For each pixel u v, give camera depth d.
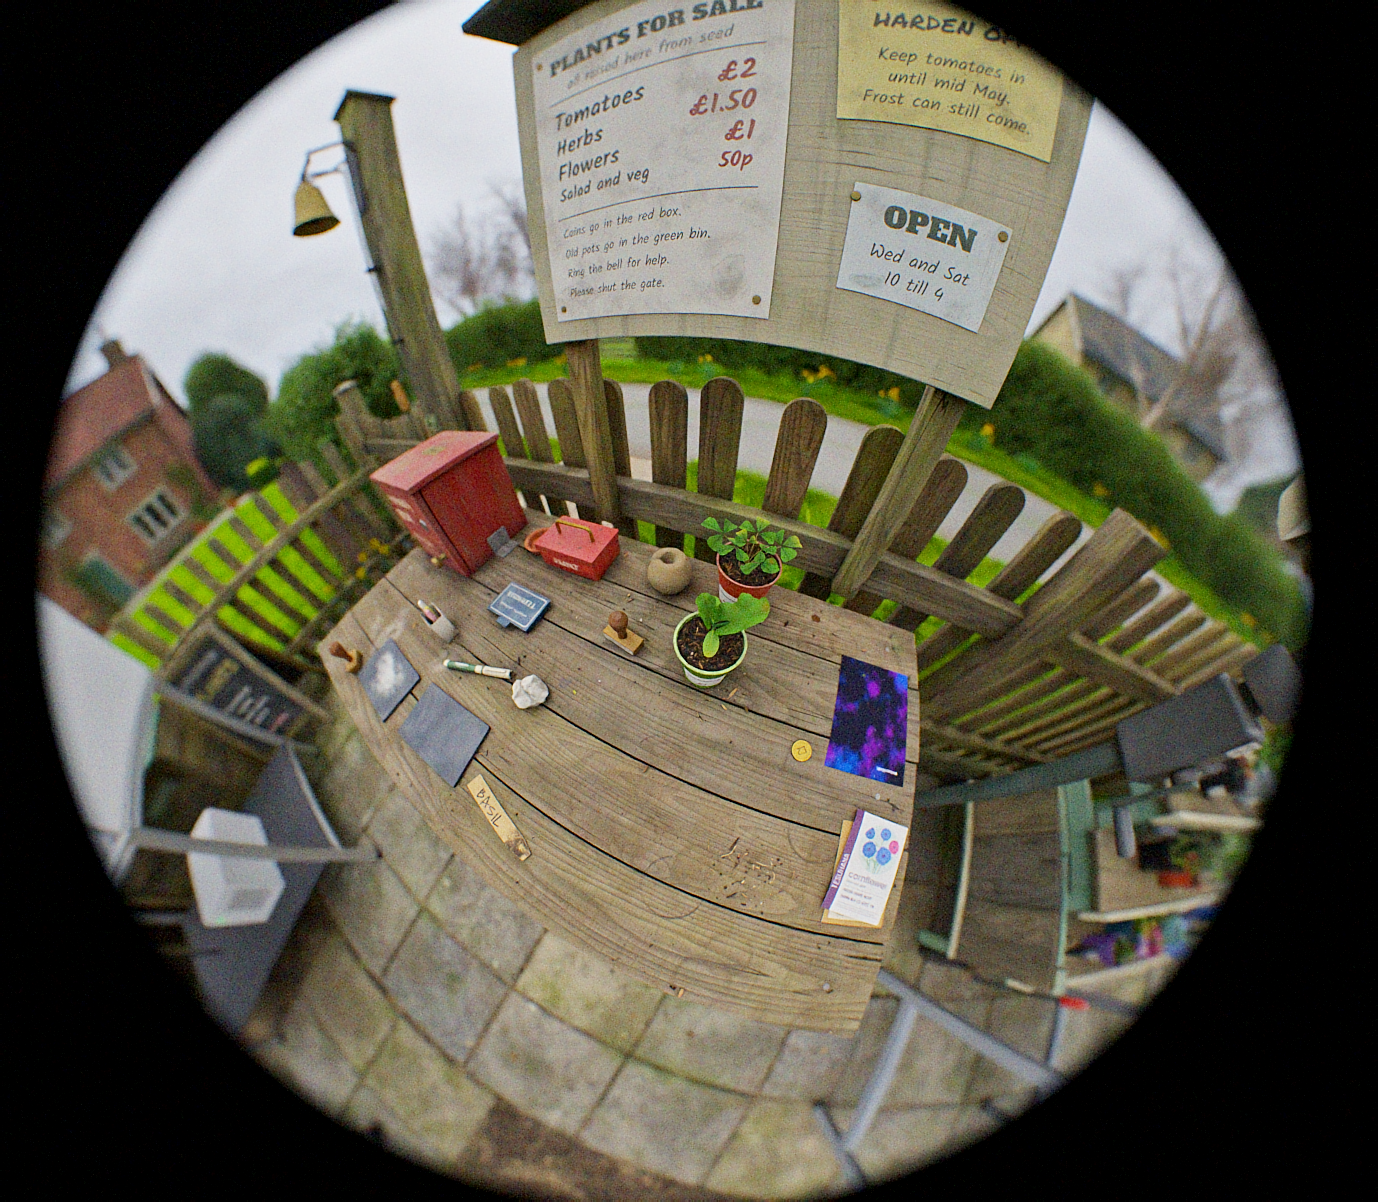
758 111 0.078
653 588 0.505
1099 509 2.552
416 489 0.357
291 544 0.872
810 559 0.506
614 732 0.346
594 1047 0.278
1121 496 2.363
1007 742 0.625
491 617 0.461
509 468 0.692
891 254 0.139
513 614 0.450
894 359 0.208
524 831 0.255
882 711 0.346
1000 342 0.138
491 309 6.476
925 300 0.153
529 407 0.563
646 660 0.415
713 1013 0.376
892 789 0.274
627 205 0.179
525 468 0.664
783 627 0.450
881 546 0.384
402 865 0.593
